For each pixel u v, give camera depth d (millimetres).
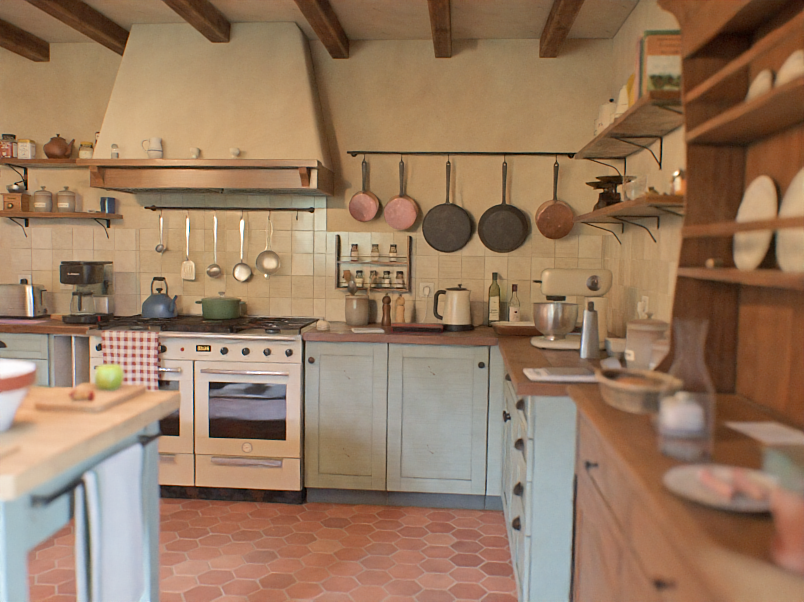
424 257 4211
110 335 3673
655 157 3004
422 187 4195
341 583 2911
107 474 1680
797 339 1719
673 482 1224
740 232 1636
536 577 2386
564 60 4082
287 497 3813
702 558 974
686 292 2099
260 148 3766
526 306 4182
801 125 1721
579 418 2152
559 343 3162
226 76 3838
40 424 1700
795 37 1760
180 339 3724
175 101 3840
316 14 3387
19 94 4353
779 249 1747
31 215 4168
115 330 3746
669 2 2045
